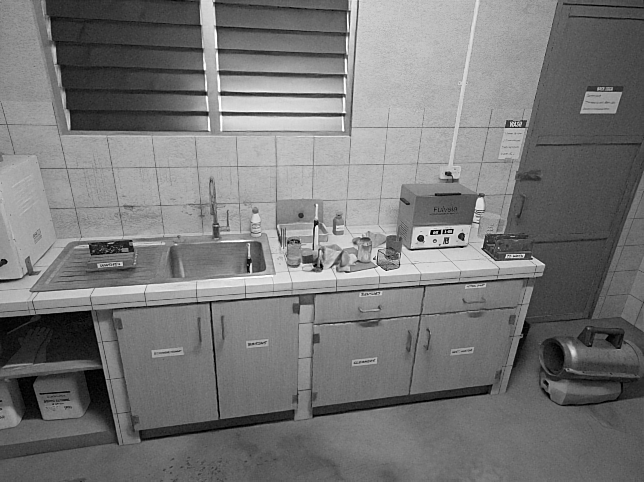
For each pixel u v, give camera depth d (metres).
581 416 2.308
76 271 1.863
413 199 2.076
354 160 2.312
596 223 2.850
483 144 2.429
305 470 1.945
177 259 2.169
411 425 2.203
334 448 2.058
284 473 1.928
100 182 2.095
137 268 1.907
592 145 2.600
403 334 2.086
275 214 2.346
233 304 1.826
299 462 1.982
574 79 2.402
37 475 1.889
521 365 2.672
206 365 1.925
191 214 2.251
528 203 2.677
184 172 2.156
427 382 2.252
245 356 1.949
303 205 2.348
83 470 1.915
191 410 2.010
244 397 2.044
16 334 2.071
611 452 2.104
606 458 2.071
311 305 1.935
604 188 2.747
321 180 2.320
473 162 2.463
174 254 2.149
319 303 1.914
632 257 3.013
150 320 1.777
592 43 2.339
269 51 5.910
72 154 2.020
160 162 2.114
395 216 2.502
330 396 2.153
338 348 2.039
